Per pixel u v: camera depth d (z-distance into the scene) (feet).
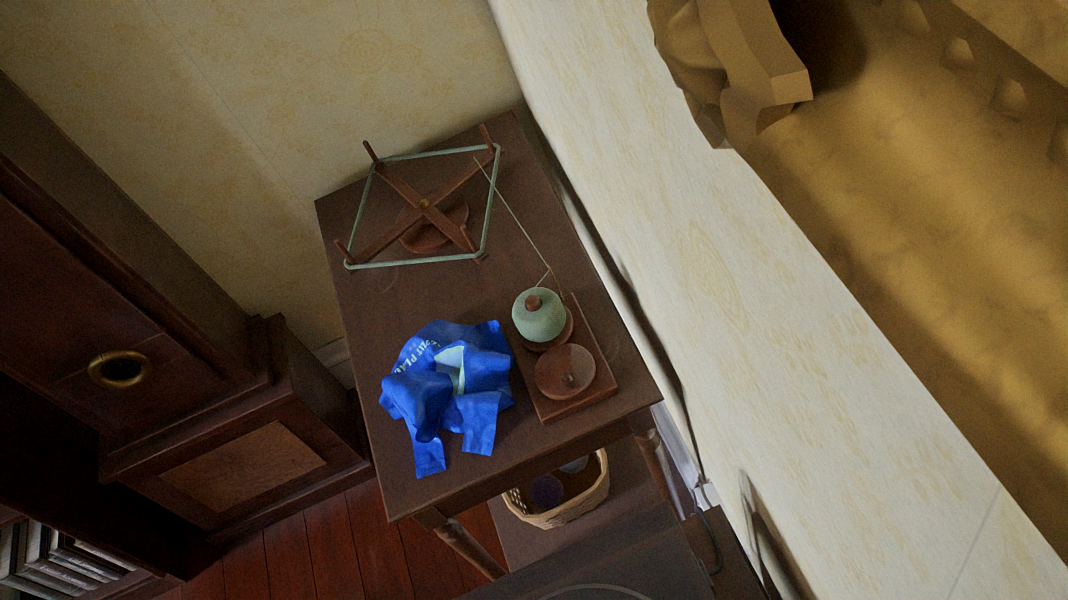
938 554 1.395
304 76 5.048
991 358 0.560
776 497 2.804
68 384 5.168
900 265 0.625
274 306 6.387
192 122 5.027
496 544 6.294
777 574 3.774
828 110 0.698
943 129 0.605
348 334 4.795
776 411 2.165
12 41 4.347
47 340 4.855
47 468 5.811
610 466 5.752
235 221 5.674
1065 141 0.493
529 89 4.984
